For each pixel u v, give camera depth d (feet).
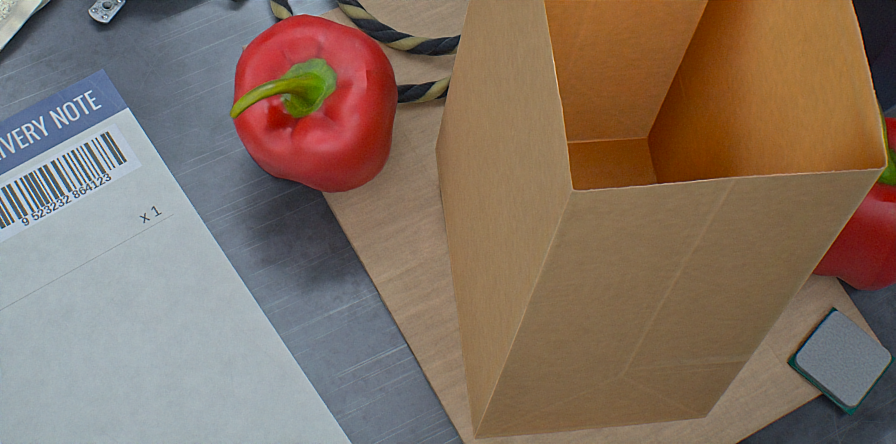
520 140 1.991
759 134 2.171
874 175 1.759
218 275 2.534
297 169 2.461
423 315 2.509
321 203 2.618
